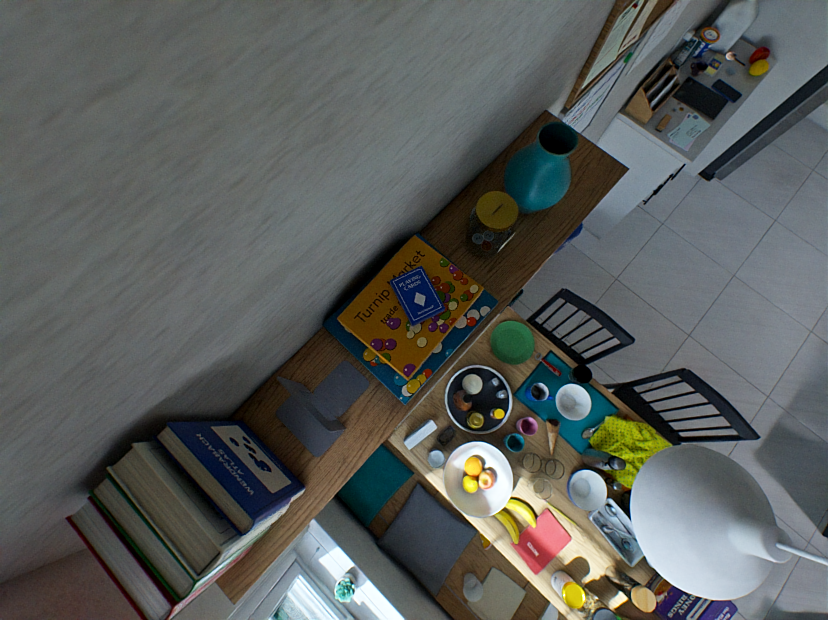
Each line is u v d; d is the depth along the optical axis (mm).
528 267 812
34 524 471
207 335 476
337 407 731
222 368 568
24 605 507
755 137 2448
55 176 229
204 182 314
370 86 388
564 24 658
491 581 1780
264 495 540
